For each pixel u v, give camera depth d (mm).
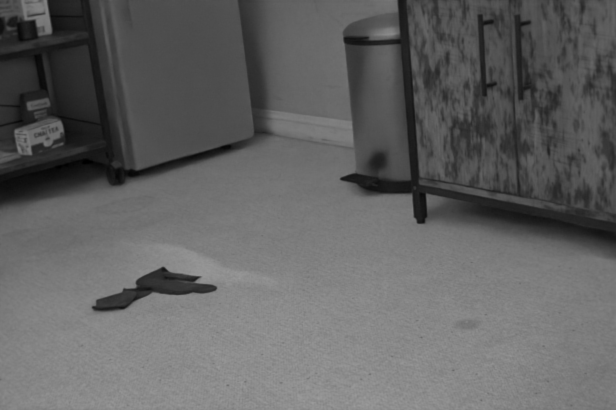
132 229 2464
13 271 2247
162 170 3034
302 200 2546
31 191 2962
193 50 2958
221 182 2814
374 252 2103
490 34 1937
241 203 2582
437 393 1471
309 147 3113
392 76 2415
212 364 1656
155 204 2665
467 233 2154
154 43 2863
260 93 3374
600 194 1833
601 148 1804
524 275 1883
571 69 1809
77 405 1563
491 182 2043
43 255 2338
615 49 1723
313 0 3021
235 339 1745
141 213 2595
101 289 2068
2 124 3134
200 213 2534
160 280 2063
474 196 2092
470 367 1540
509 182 2004
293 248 2187
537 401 1413
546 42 1836
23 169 2728
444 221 2252
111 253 2296
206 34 2980
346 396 1494
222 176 2879
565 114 1847
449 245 2093
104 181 2981
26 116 3008
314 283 1966
